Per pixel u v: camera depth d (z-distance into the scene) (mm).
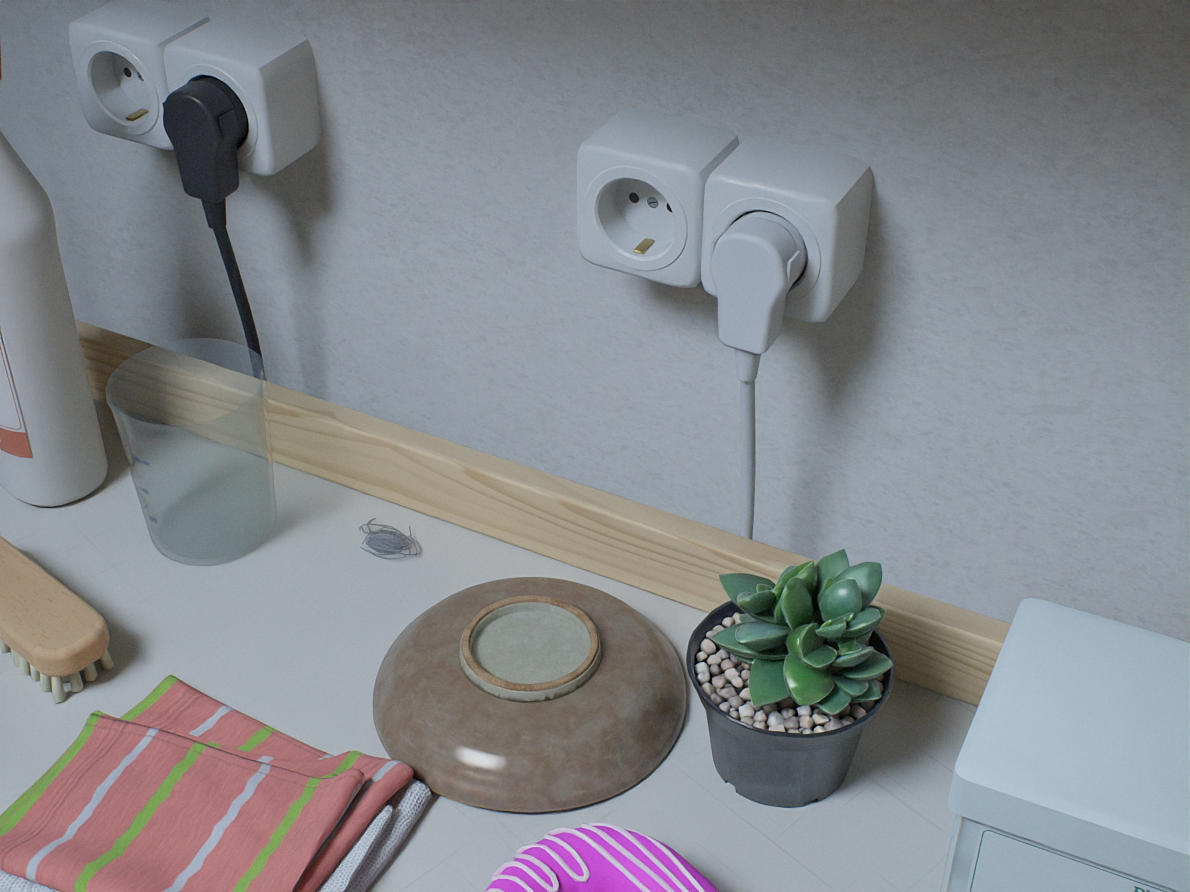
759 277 691
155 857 673
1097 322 699
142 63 827
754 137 729
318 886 664
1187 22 614
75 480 879
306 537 866
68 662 754
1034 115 662
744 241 684
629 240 752
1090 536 761
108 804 698
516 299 852
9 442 857
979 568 803
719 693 698
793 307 718
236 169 828
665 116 745
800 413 803
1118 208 667
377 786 697
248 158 828
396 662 764
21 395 837
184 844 679
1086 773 615
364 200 865
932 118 684
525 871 647
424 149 826
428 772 720
